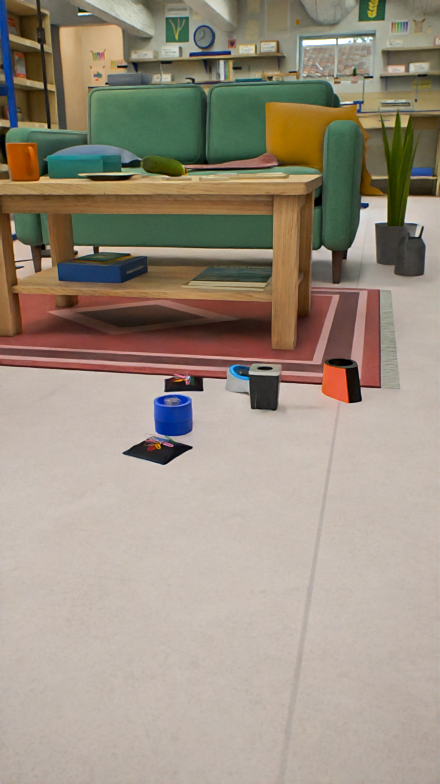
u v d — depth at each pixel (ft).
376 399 4.640
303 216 6.639
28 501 3.329
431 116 25.532
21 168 5.929
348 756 1.902
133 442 3.996
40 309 7.419
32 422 4.316
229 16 24.993
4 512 3.229
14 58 18.875
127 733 1.987
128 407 4.551
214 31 26.559
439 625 2.422
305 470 3.616
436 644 2.329
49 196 5.846
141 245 8.976
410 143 9.591
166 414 4.032
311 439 4.006
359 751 1.918
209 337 6.199
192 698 2.111
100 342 6.079
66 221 7.248
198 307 7.418
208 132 9.992
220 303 7.602
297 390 4.835
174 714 2.052
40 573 2.754
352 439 3.999
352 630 2.402
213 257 11.100
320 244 8.486
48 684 2.175
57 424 4.279
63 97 28.570
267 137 9.241
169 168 6.271
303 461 3.722
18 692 2.144
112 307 7.471
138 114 10.051
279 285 5.592
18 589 2.654
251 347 5.862
